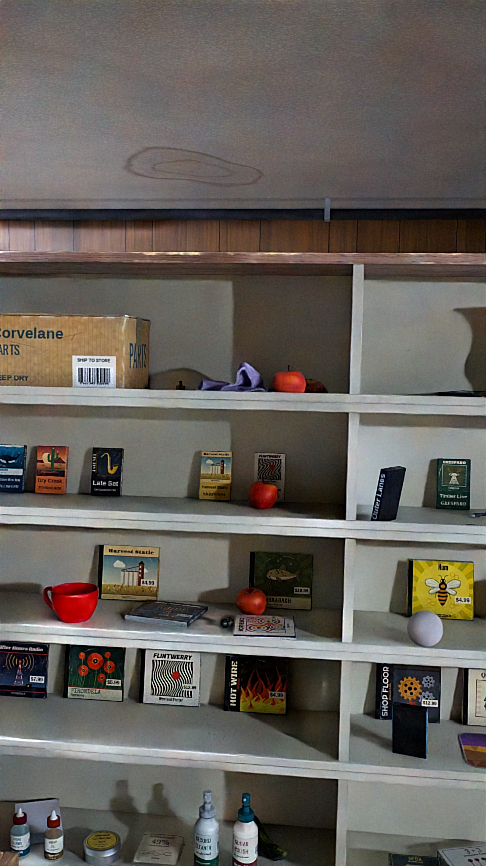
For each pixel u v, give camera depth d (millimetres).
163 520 1654
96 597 1786
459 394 1672
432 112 1853
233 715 1903
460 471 1830
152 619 1783
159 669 1956
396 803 1936
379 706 1894
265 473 1878
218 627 1766
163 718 1881
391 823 1942
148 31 1416
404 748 1724
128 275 1899
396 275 1809
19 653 1986
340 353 1859
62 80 1681
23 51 1522
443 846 1897
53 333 1688
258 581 1906
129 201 3016
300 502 1893
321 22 1364
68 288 1918
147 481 1937
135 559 1941
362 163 2355
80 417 1942
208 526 1644
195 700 1941
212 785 1985
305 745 1763
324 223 3101
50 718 1870
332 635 1728
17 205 3143
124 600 1937
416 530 1597
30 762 2034
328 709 1935
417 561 1859
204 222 3153
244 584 1932
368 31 1398
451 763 1697
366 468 1875
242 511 1772
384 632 1753
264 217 2924
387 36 1419
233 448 1906
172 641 1675
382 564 1890
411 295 1829
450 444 1848
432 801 1926
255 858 1765
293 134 2059
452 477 1831
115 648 1971
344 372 1861
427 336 1833
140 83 1691
